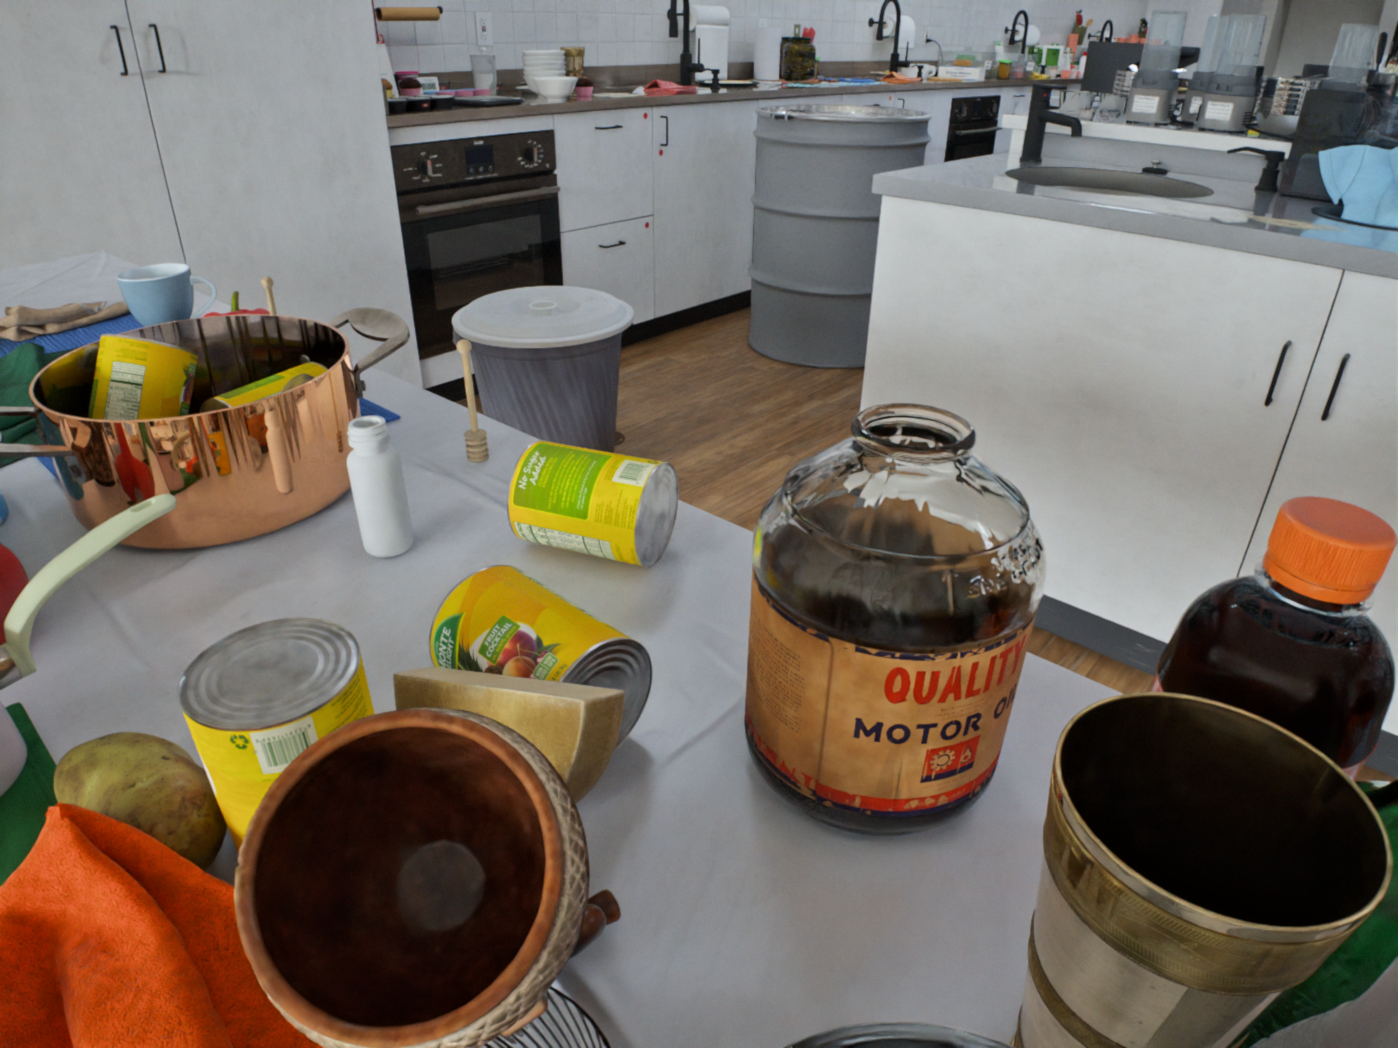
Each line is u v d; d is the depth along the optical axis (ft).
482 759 0.774
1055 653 5.815
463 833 0.825
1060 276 4.992
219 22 6.418
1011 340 5.339
